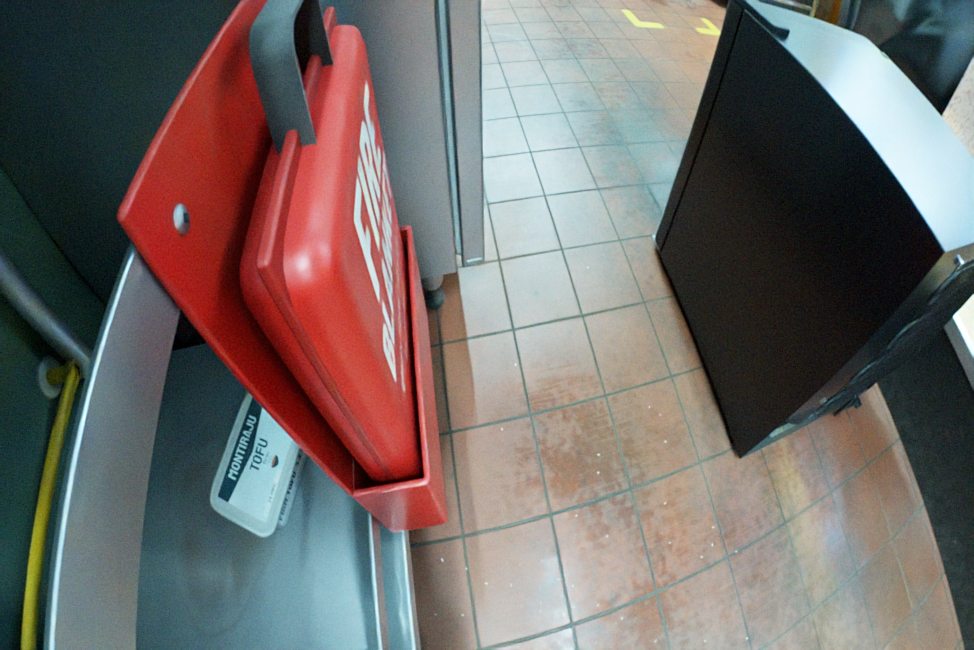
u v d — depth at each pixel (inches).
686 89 50.36
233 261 5.03
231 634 12.70
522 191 38.25
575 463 25.75
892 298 12.31
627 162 41.07
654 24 61.75
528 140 42.35
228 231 4.93
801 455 25.34
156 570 13.40
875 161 12.30
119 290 2.80
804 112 15.97
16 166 11.28
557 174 39.63
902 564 19.92
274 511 13.88
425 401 11.63
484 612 21.21
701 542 22.88
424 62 16.33
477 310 31.52
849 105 13.86
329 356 5.75
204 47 12.74
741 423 24.50
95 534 2.05
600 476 25.30
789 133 17.32
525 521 23.92
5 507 9.61
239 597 13.53
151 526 14.36
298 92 5.10
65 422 13.30
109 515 2.26
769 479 24.64
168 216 3.51
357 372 6.36
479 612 21.20
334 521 15.58
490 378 28.72
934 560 19.37
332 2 13.43
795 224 18.01
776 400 20.84
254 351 5.43
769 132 18.81
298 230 4.79
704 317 28.14
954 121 30.21
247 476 14.46
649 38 58.32
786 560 21.69
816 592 20.28
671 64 54.00
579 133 43.31
